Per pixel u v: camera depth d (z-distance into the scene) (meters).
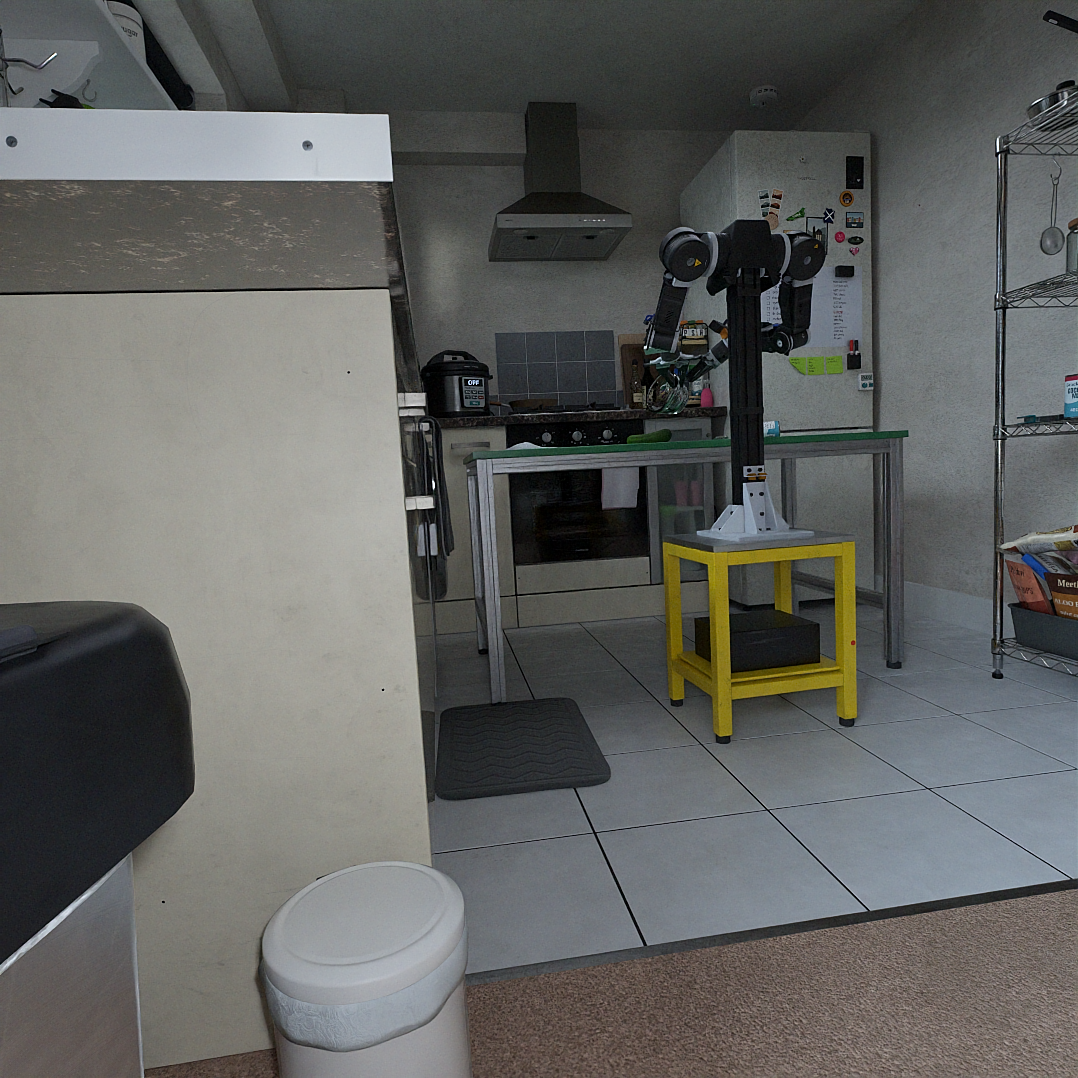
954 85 2.516
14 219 0.530
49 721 0.209
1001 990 0.857
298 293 0.758
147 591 0.762
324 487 0.780
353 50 2.756
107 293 0.735
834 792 1.389
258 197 0.514
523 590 3.038
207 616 0.774
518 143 3.312
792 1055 0.780
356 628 0.799
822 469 3.026
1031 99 2.209
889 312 2.952
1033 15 2.182
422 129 3.242
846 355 2.997
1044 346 2.224
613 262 3.568
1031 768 1.446
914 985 0.873
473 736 1.767
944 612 2.729
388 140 0.489
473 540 2.576
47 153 0.458
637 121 3.443
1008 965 0.898
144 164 0.468
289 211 0.544
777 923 1.004
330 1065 0.573
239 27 2.338
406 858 0.832
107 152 0.464
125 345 0.737
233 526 0.769
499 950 0.980
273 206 0.532
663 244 1.706
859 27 2.787
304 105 3.011
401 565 0.801
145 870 0.788
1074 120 1.796
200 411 0.754
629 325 3.609
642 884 1.117
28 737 0.201
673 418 3.091
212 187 0.493
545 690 2.145
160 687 0.264
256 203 0.525
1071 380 1.725
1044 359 2.227
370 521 0.791
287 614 0.786
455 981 0.623
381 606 0.801
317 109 3.020
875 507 3.138
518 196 3.469
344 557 0.790
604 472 2.973
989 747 1.559
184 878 0.795
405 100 3.138
